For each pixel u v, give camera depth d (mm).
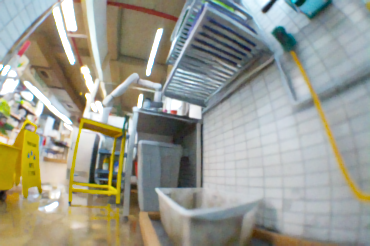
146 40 3010
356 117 214
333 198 234
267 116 582
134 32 2749
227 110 899
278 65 498
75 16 1998
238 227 379
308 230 267
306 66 397
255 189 559
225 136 874
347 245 122
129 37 2875
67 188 1109
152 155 1049
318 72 348
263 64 589
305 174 357
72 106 4945
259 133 614
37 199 539
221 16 445
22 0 182
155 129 1456
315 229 246
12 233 151
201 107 1213
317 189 297
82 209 704
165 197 516
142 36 2883
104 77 3061
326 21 278
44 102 3441
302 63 414
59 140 4560
